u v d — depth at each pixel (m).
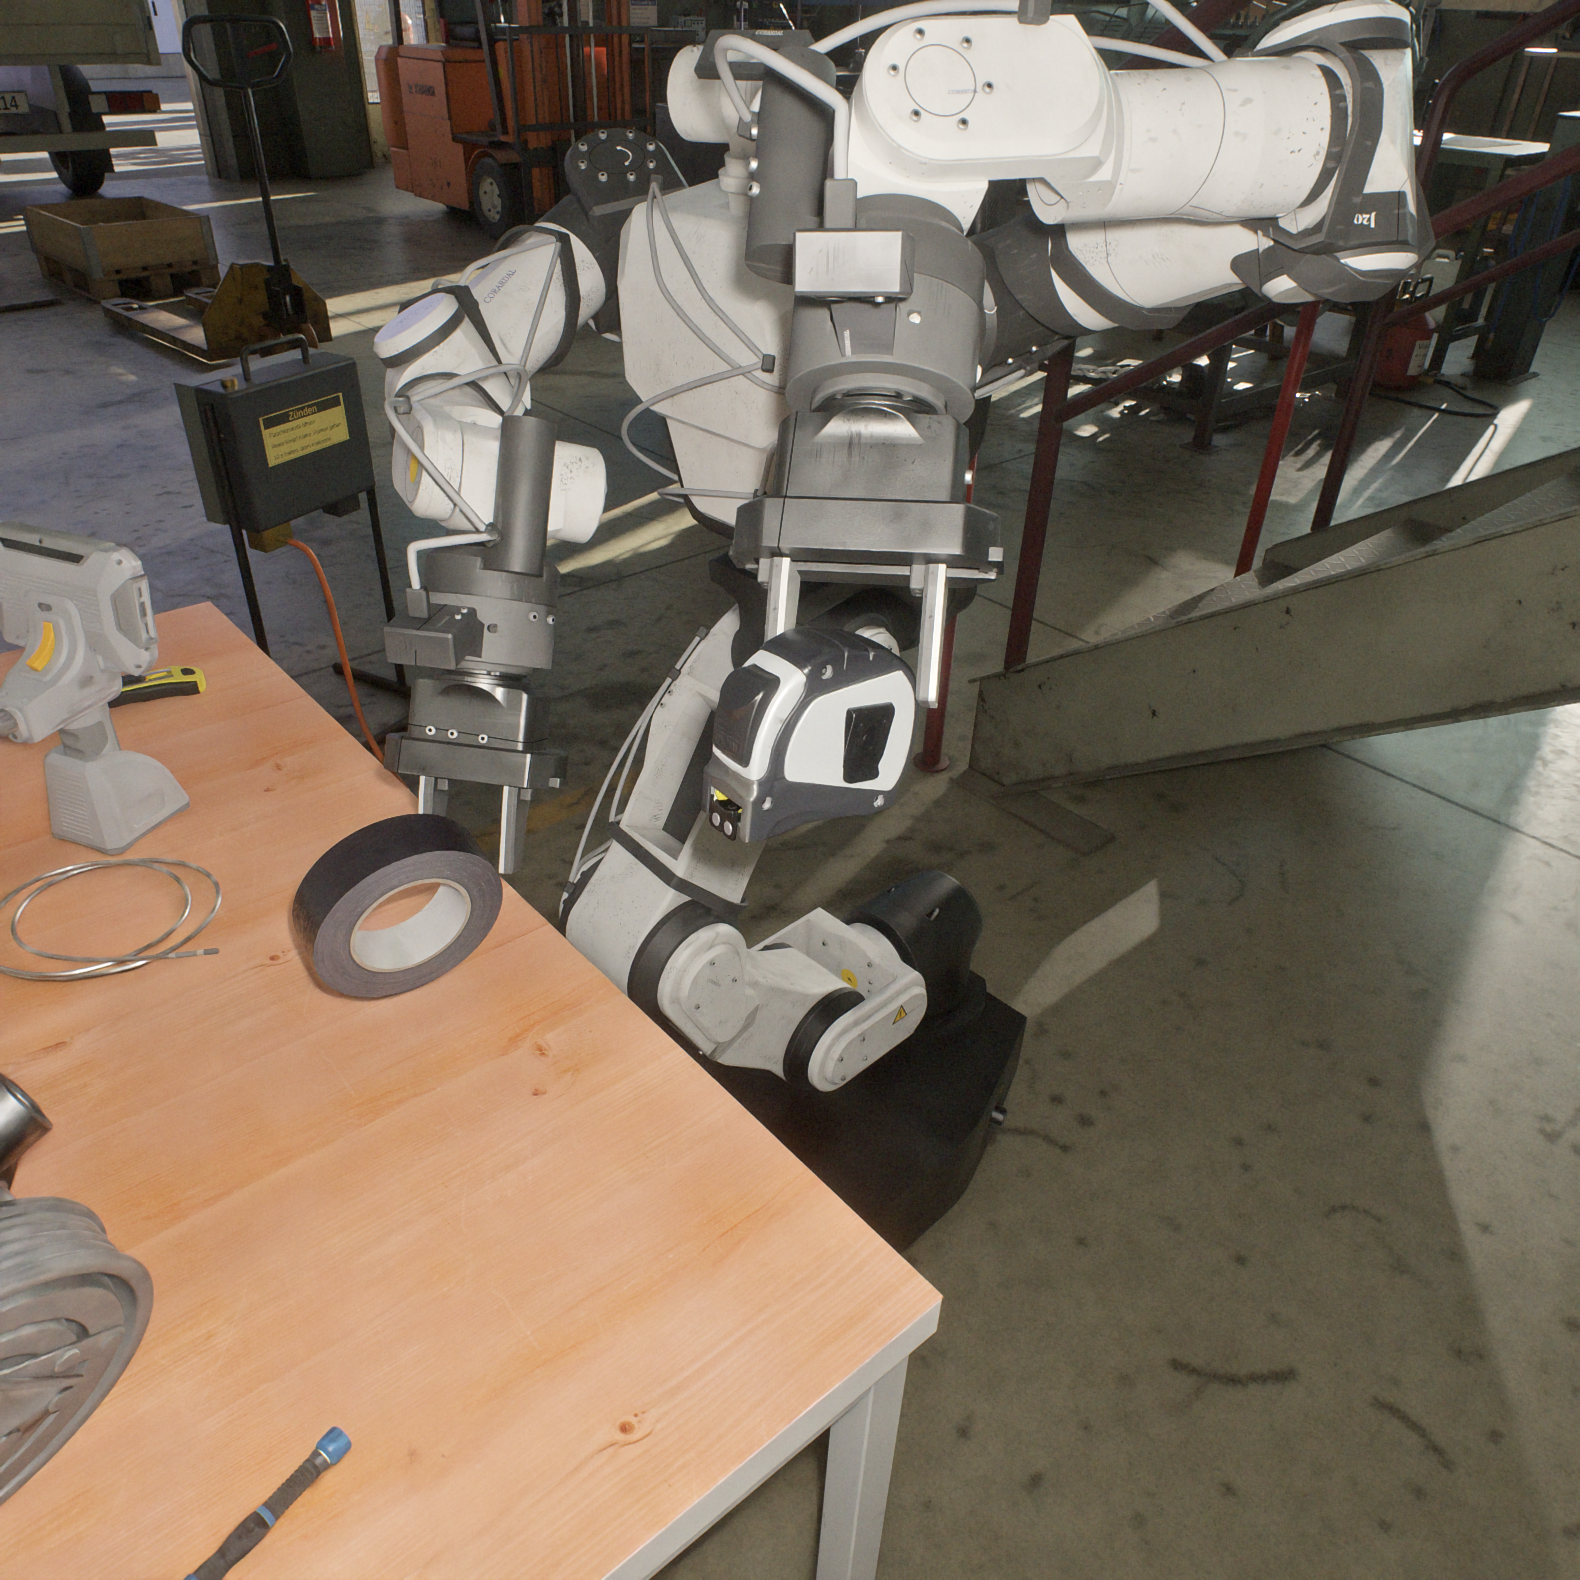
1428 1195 1.706
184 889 1.008
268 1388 0.661
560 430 4.453
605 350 5.414
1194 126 0.574
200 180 9.303
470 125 7.546
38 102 7.310
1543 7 7.976
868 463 0.540
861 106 0.528
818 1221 0.759
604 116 7.461
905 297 0.485
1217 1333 1.522
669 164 1.102
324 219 8.016
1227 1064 1.905
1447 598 1.726
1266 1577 1.289
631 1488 0.622
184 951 0.951
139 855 1.052
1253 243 0.701
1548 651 1.650
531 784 0.800
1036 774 2.451
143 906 0.995
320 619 3.119
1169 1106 1.830
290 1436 0.640
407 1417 0.650
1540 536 1.608
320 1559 0.591
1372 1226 1.661
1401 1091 1.867
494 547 0.759
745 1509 1.333
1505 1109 1.842
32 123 7.538
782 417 0.966
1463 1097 1.860
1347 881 2.306
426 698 0.803
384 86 7.894
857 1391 0.695
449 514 0.785
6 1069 0.846
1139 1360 1.490
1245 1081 1.876
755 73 0.884
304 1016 0.896
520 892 2.216
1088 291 0.788
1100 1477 1.371
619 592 3.300
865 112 0.526
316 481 2.365
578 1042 0.881
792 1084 1.516
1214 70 0.584
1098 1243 1.627
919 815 2.453
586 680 2.886
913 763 2.615
